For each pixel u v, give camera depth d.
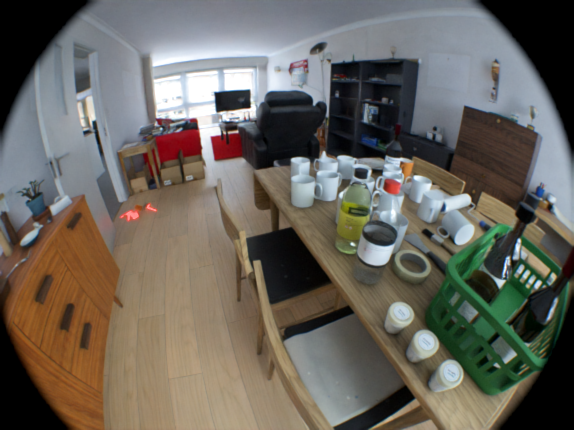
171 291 1.364
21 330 0.289
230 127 4.421
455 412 0.216
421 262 0.524
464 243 0.593
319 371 0.553
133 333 1.059
